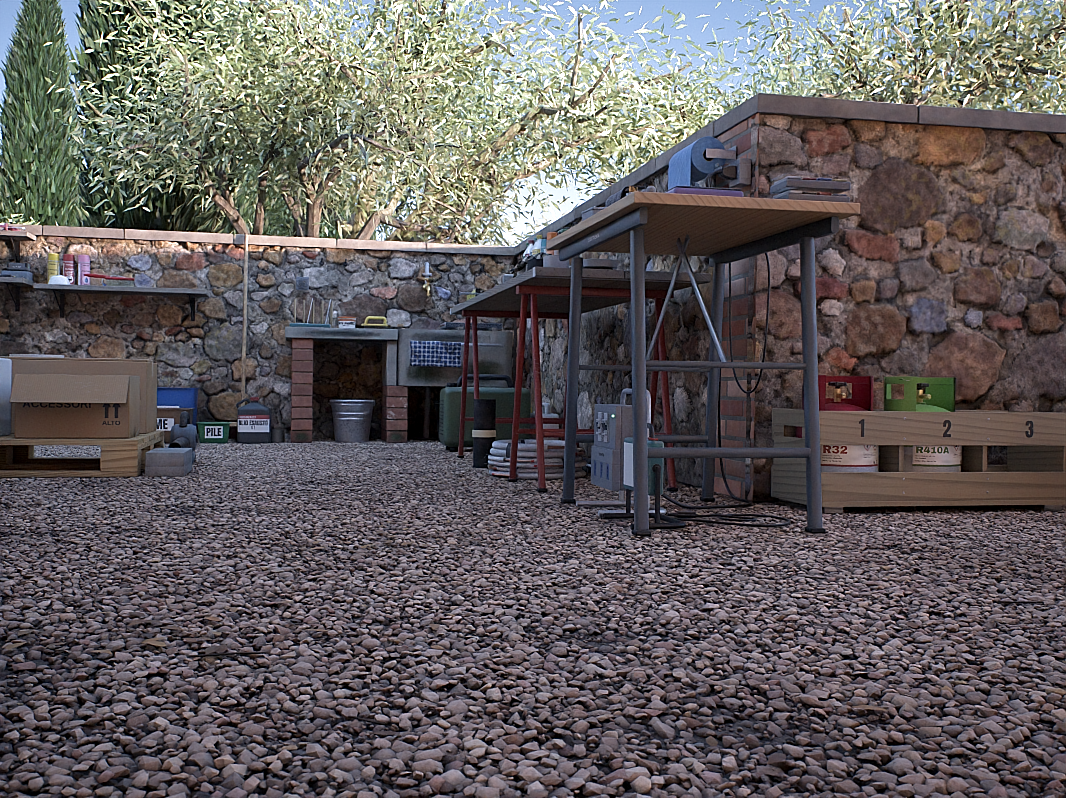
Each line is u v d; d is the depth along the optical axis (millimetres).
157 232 6629
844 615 1692
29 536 2492
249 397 6787
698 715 1210
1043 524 2923
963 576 2105
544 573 2048
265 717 1148
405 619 1657
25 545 2295
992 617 1714
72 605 1725
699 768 1012
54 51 24899
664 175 4275
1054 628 1644
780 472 3297
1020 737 1120
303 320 6455
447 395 5662
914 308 3510
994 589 1952
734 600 1818
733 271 3548
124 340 6617
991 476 3201
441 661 1378
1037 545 2540
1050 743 1116
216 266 6733
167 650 1427
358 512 2990
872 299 3488
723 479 3500
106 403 3942
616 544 2436
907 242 3510
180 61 8584
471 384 6570
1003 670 1392
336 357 6900
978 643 1545
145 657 1391
